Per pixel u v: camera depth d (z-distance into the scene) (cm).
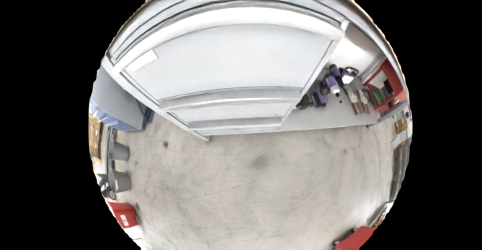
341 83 49.7
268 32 11.9
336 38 8.5
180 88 21.9
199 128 42.2
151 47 8.0
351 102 71.1
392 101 70.9
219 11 6.8
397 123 78.3
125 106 54.2
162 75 16.6
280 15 7.4
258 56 16.4
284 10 6.8
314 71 19.3
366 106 70.4
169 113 33.1
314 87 74.6
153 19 5.4
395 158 65.7
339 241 39.9
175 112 32.9
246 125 42.6
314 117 66.2
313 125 64.4
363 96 72.1
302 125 64.3
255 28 11.3
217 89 25.0
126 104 55.3
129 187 57.7
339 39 8.4
